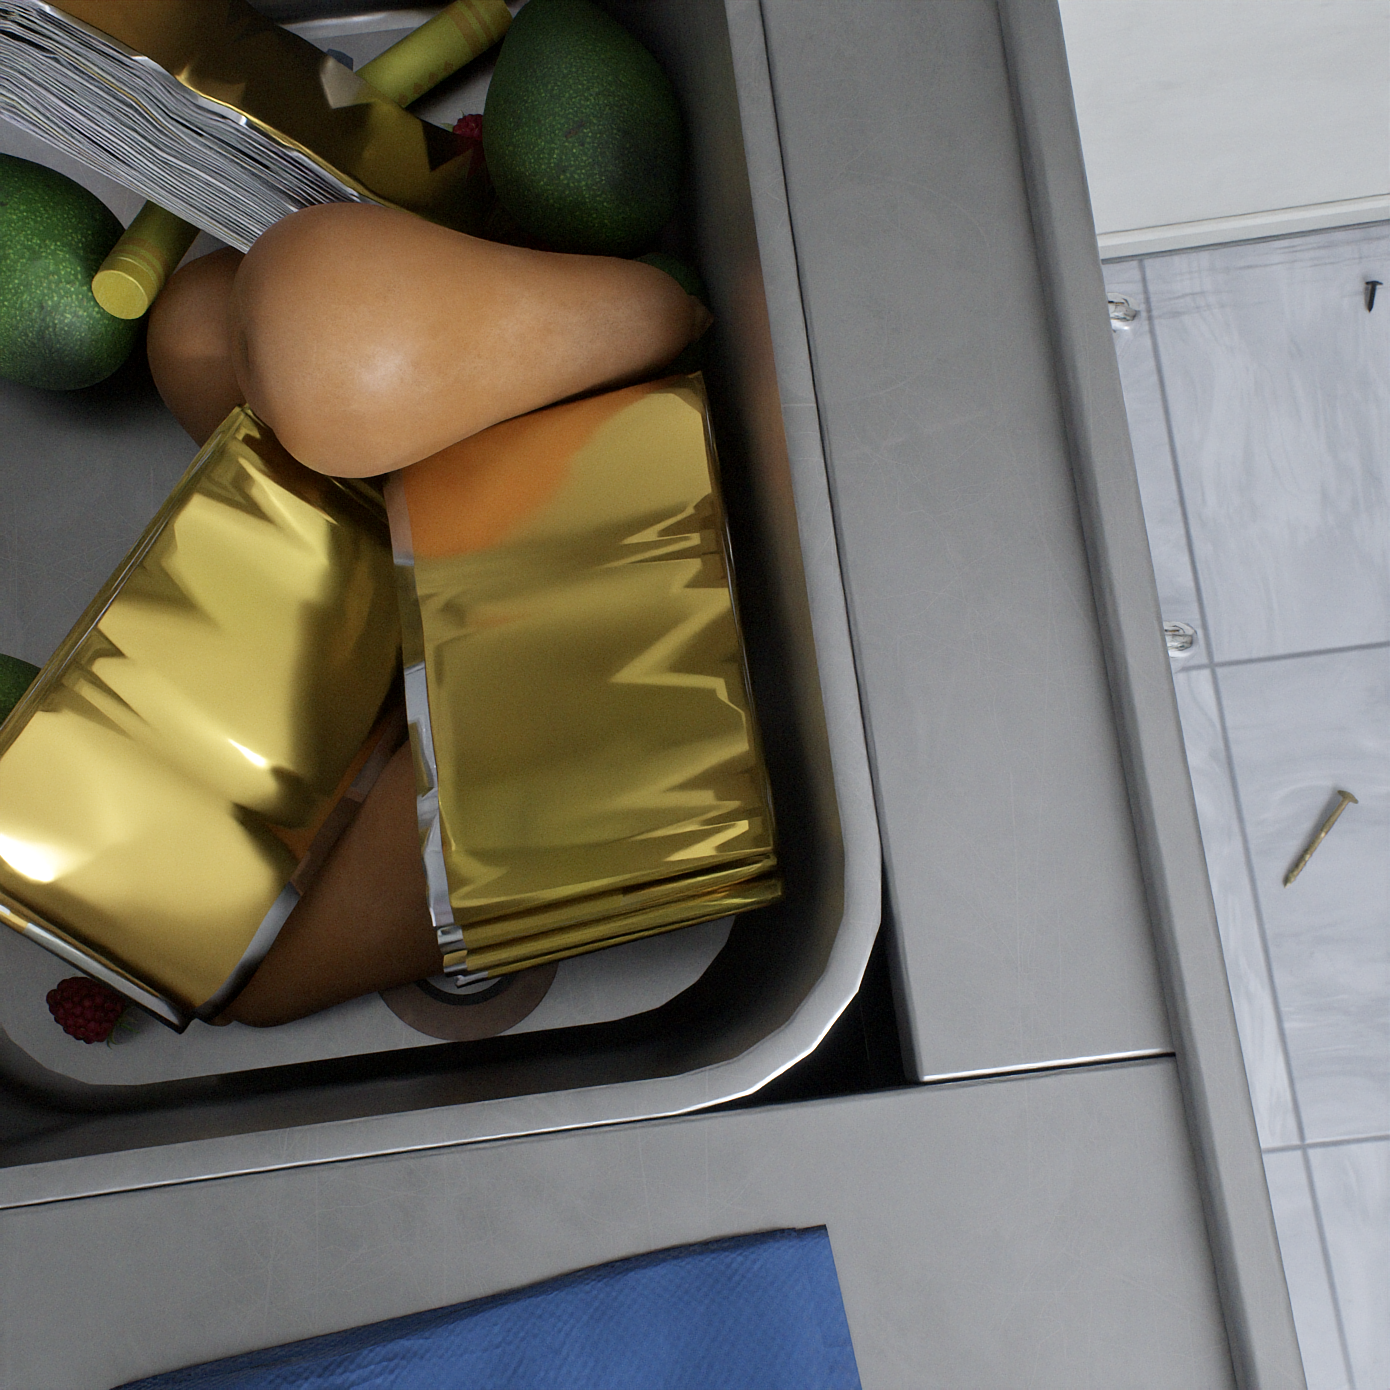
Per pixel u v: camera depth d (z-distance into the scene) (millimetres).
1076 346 448
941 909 438
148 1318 426
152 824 517
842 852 445
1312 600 1345
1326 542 1352
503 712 498
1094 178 1277
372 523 548
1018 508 454
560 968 583
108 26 528
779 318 464
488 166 581
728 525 526
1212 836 1318
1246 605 1345
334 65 597
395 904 534
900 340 462
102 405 617
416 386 492
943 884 439
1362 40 1147
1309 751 1326
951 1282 423
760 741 491
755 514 525
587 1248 426
